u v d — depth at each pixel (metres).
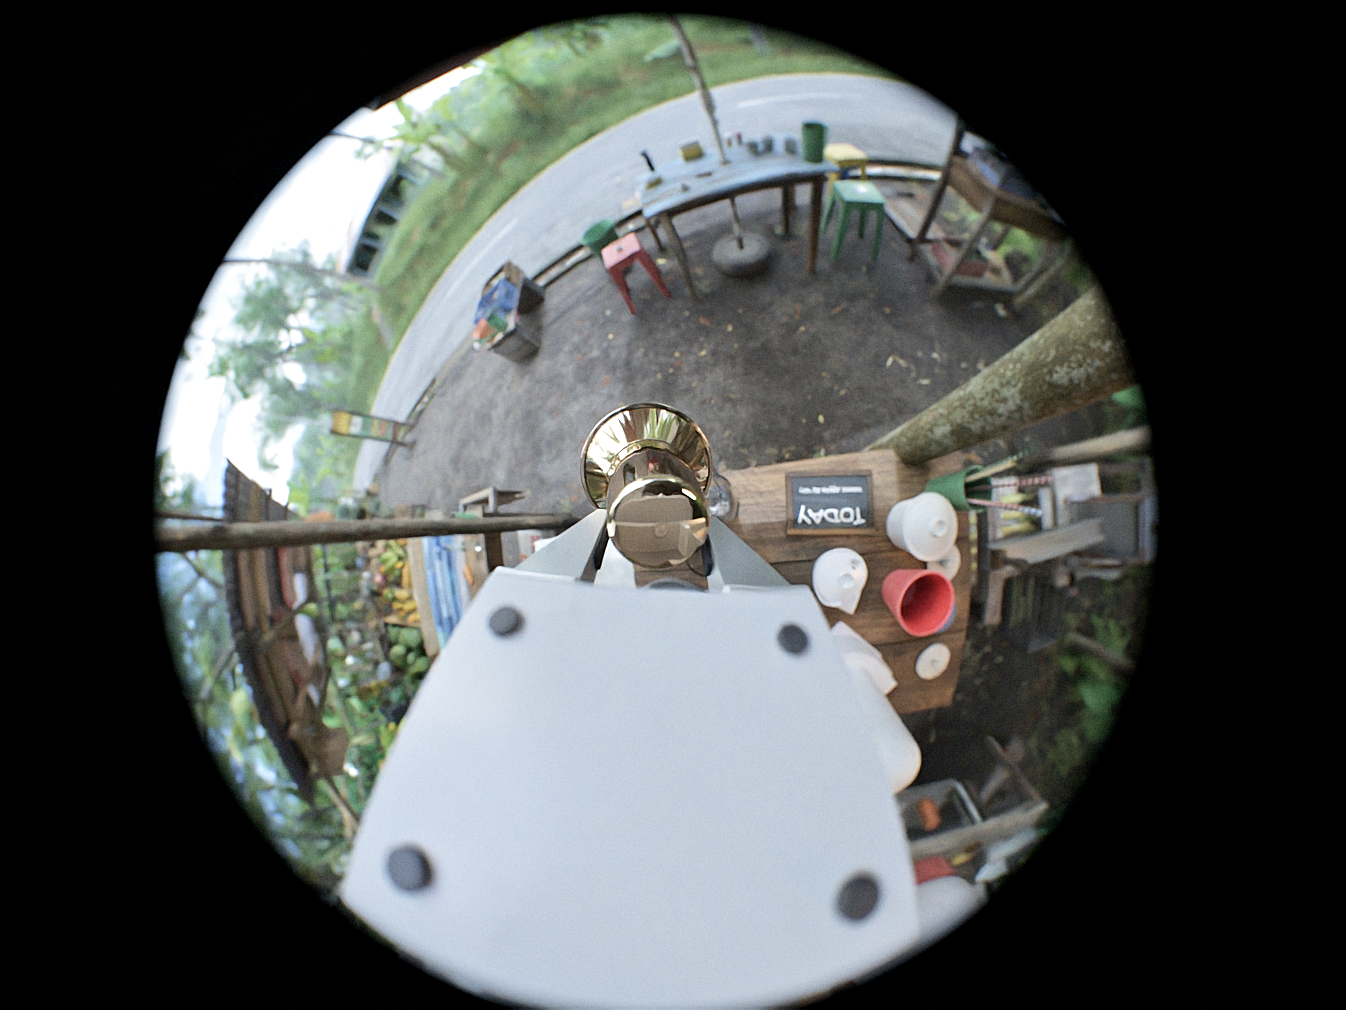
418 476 3.435
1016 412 0.090
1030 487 0.299
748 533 0.451
